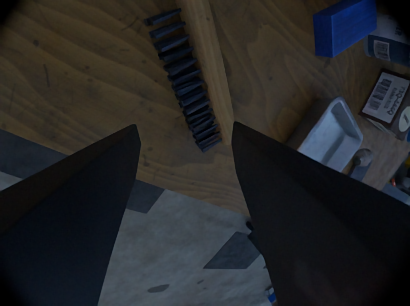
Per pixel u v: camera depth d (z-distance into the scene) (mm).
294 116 263
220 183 262
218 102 168
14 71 117
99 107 154
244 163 65
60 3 111
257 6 169
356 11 192
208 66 149
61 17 115
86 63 136
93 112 154
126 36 139
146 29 142
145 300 2031
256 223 61
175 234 1682
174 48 152
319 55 223
